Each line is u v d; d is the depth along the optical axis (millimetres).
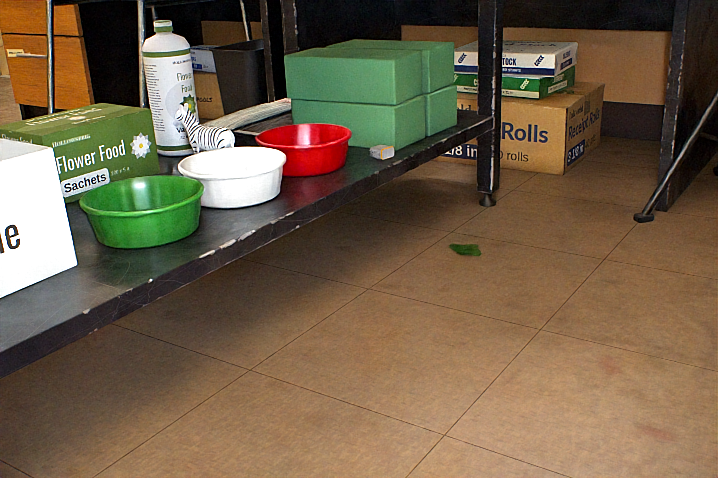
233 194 1107
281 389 1036
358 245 1509
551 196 1733
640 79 2106
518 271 1360
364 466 877
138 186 1094
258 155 1226
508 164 1937
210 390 1042
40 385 1074
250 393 1031
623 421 935
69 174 1172
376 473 865
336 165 1272
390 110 1351
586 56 2166
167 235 991
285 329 1196
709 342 1101
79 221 1099
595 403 973
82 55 2440
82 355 1148
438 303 1256
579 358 1076
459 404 984
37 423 987
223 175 1087
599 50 2141
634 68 2105
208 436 945
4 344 762
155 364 1114
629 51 2098
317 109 1438
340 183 1213
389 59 1329
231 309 1270
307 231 1595
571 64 1992
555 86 1940
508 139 1914
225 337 1181
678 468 850
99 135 1203
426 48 1431
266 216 1082
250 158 1231
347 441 923
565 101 1865
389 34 2378
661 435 906
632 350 1090
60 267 924
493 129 1619
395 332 1171
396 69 1335
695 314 1182
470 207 1689
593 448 889
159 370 1097
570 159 1899
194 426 966
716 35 1730
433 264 1406
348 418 967
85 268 935
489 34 1553
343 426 951
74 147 1170
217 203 1117
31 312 827
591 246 1452
